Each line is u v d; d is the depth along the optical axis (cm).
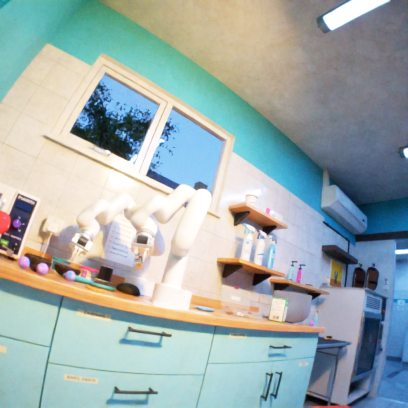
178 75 174.7
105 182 133.7
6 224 60.9
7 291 55.3
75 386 61.3
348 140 230.4
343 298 228.9
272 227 199.9
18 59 91.7
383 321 253.5
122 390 67.1
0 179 98.9
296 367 127.6
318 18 124.7
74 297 64.2
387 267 284.2
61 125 123.9
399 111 174.2
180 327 87.5
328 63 157.1
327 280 260.8
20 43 83.4
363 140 223.2
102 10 139.2
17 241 72.4
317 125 224.0
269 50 161.0
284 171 239.7
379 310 242.7
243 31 150.5
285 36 146.4
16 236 72.4
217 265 174.6
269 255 185.9
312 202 266.1
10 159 102.6
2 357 50.5
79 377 62.8
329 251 262.1
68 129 127.5
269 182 222.3
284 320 134.5
